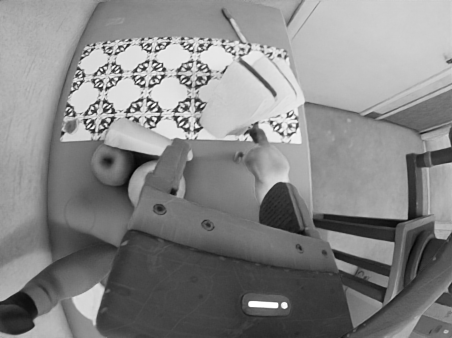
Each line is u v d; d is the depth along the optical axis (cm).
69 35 30.2
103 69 35.4
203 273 5.4
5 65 14.3
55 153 31.6
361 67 80.2
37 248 24.8
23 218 22.2
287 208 12.1
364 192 131.4
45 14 19.0
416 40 46.9
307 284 6.5
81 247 30.6
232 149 38.5
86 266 20.8
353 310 98.5
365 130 139.6
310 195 40.4
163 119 36.6
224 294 5.1
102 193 32.9
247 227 7.7
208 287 5.1
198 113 38.0
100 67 35.3
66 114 32.8
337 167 128.5
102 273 23.4
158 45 38.3
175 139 11.5
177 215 6.7
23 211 22.5
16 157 21.1
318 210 121.5
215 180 37.1
